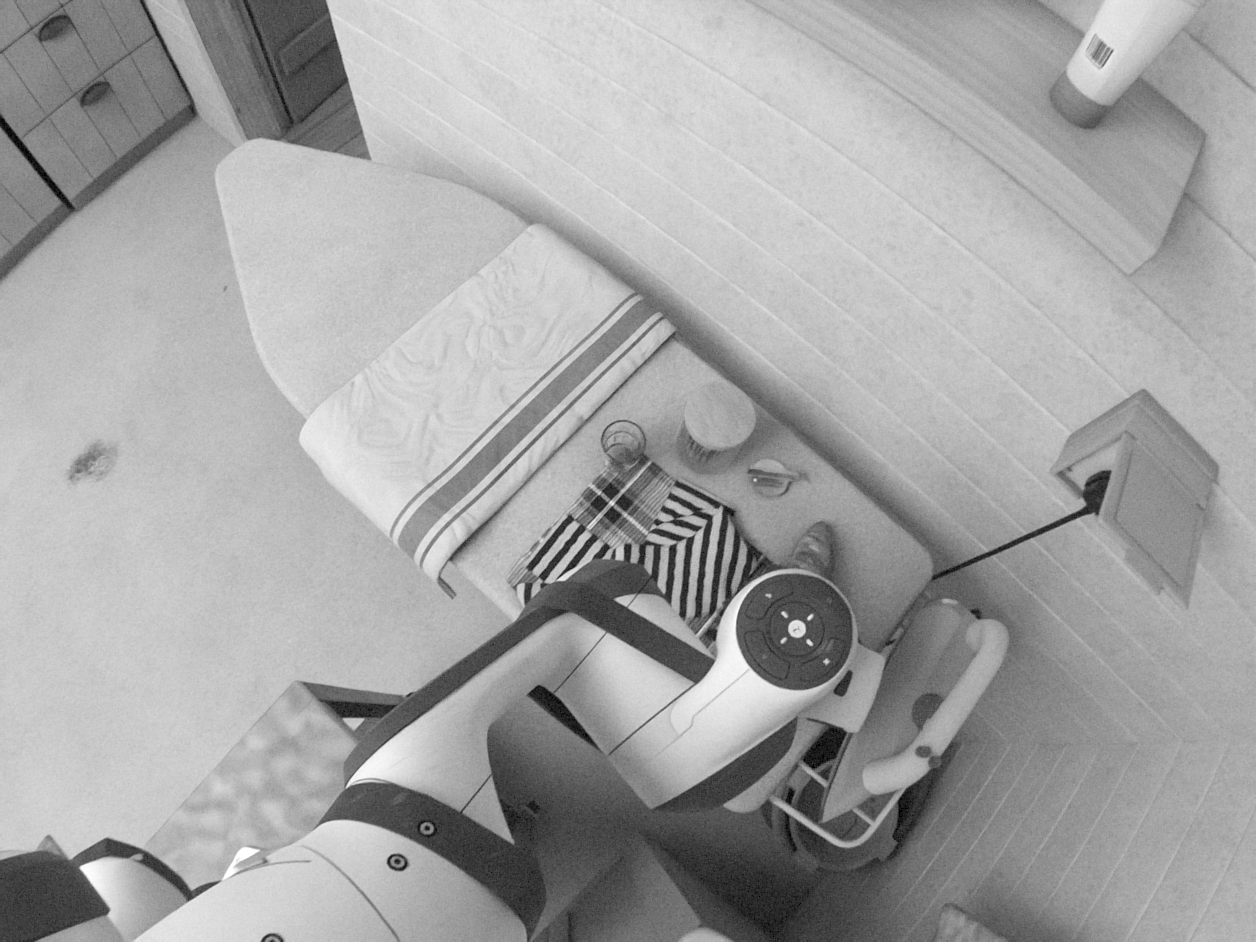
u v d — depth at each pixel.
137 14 1.570
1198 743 0.771
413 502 0.784
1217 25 0.289
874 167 0.580
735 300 0.889
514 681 0.385
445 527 0.776
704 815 1.519
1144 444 0.504
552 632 0.423
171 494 1.669
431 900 0.247
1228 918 0.529
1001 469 0.746
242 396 1.761
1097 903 0.730
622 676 0.433
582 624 0.439
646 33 0.637
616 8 0.634
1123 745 0.926
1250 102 0.305
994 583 0.916
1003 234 0.531
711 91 0.644
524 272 0.896
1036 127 0.317
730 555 0.785
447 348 0.858
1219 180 0.356
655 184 0.821
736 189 0.731
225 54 1.645
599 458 0.830
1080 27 0.357
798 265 0.754
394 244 0.906
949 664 0.721
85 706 1.486
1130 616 0.734
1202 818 0.671
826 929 1.284
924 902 1.081
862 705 0.520
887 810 0.740
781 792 1.316
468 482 0.804
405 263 0.897
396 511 0.786
